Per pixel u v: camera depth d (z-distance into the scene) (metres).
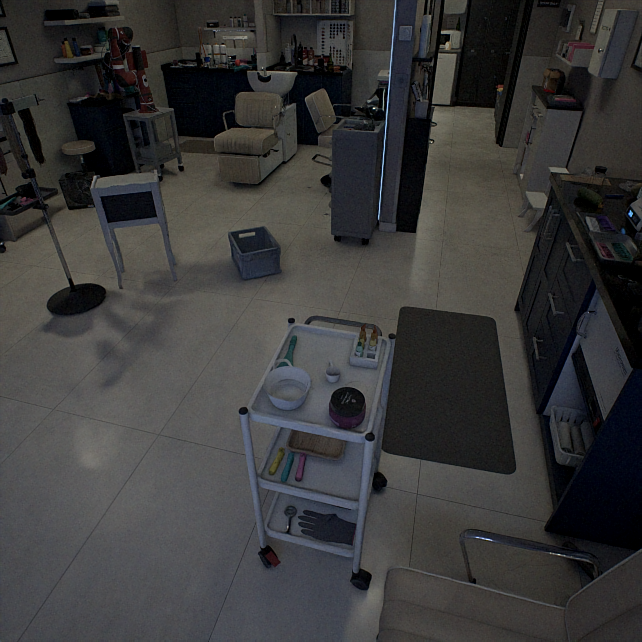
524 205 4.243
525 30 5.192
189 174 5.120
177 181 4.934
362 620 1.480
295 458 1.456
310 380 1.215
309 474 1.407
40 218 4.025
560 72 4.220
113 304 2.997
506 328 2.766
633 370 1.227
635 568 0.872
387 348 1.399
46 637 1.433
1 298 3.064
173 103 6.221
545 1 4.986
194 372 2.460
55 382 2.398
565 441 1.860
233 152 4.567
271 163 5.012
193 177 5.036
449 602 1.096
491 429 2.119
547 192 3.953
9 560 1.634
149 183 2.817
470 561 1.634
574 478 1.511
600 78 3.388
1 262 3.480
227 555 1.657
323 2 5.352
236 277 3.270
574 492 1.546
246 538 1.710
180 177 5.040
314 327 1.487
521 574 1.593
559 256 2.088
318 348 1.425
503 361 2.521
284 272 3.324
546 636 1.040
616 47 2.939
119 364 2.514
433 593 1.113
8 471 1.946
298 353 1.406
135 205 2.878
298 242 3.717
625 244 1.695
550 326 2.087
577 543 1.680
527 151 4.600
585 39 3.931
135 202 2.867
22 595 1.536
